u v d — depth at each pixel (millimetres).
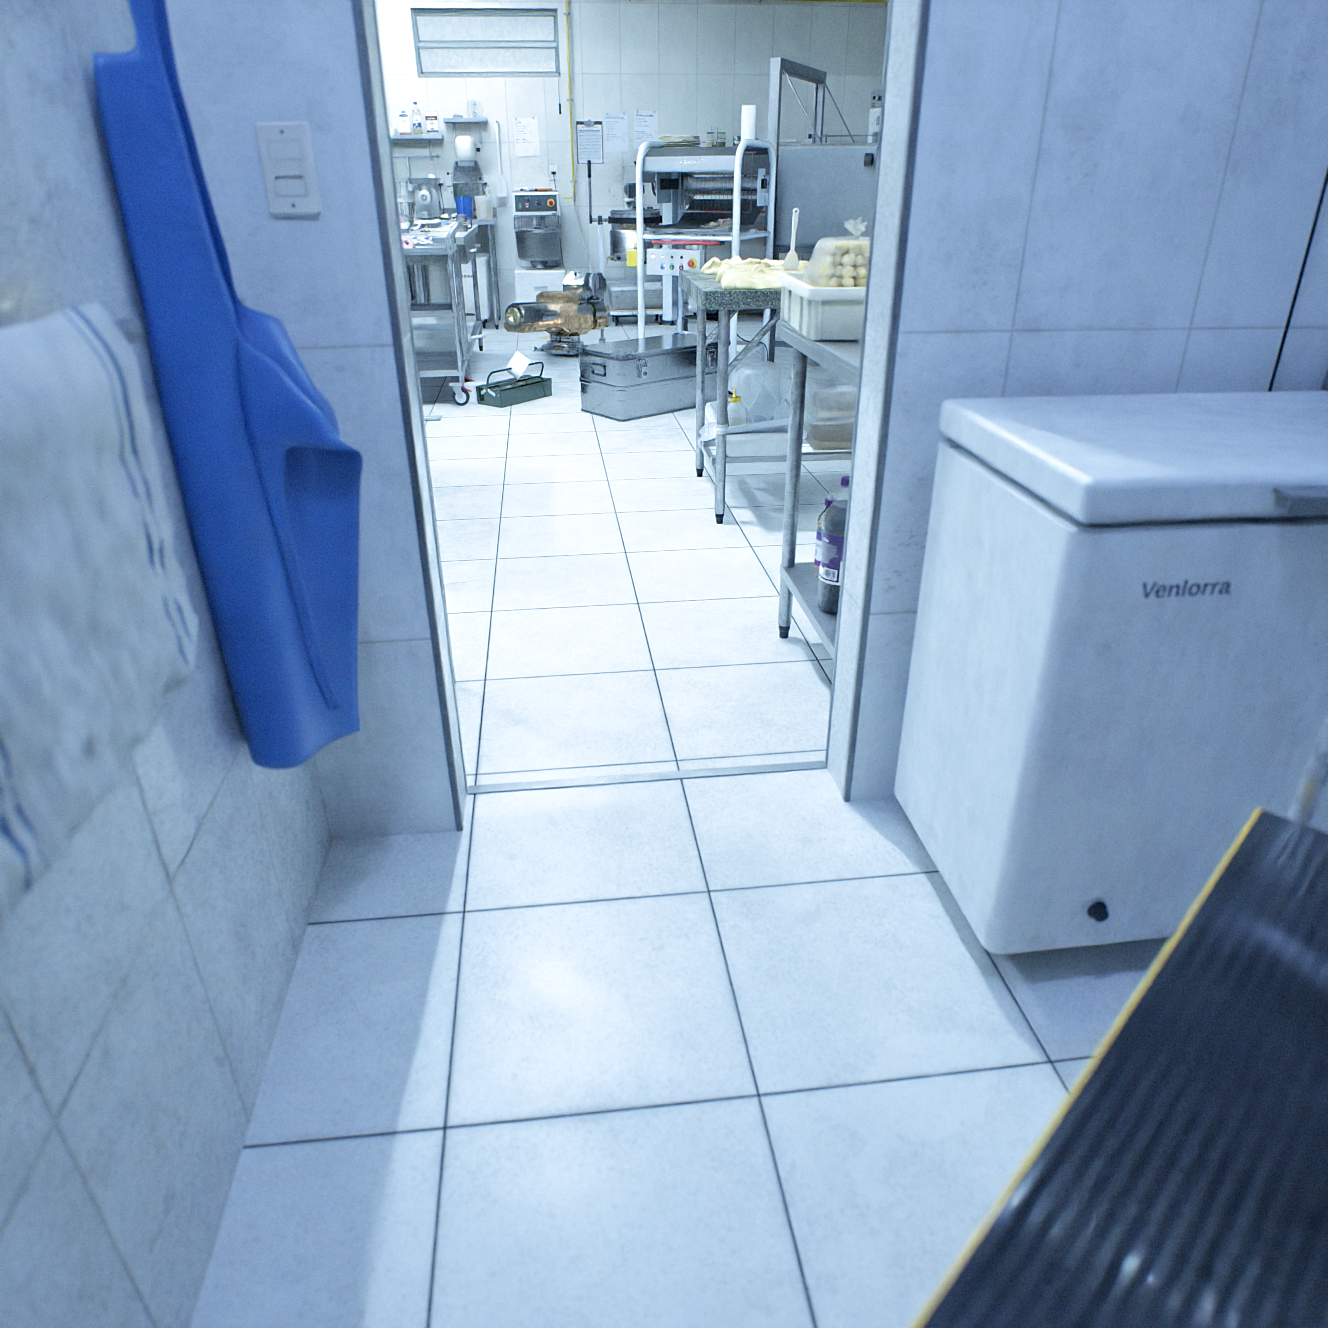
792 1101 1365
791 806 2006
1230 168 1513
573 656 2634
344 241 1415
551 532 3543
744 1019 1500
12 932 800
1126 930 1502
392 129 7862
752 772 2113
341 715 1488
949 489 1529
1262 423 1386
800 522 3627
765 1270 1151
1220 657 1276
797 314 2182
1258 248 1578
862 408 1746
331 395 1516
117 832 1003
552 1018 1504
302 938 1658
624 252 8060
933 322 1574
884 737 1954
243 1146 1302
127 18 1130
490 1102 1367
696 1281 1140
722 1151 1295
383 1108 1358
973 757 1501
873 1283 1135
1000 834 1421
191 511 1230
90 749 779
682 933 1672
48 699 707
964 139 1449
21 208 877
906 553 1766
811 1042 1459
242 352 1203
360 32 1294
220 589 1267
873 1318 1099
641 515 3712
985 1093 1373
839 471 4244
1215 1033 677
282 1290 1130
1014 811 1377
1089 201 1513
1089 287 1577
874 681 1888
